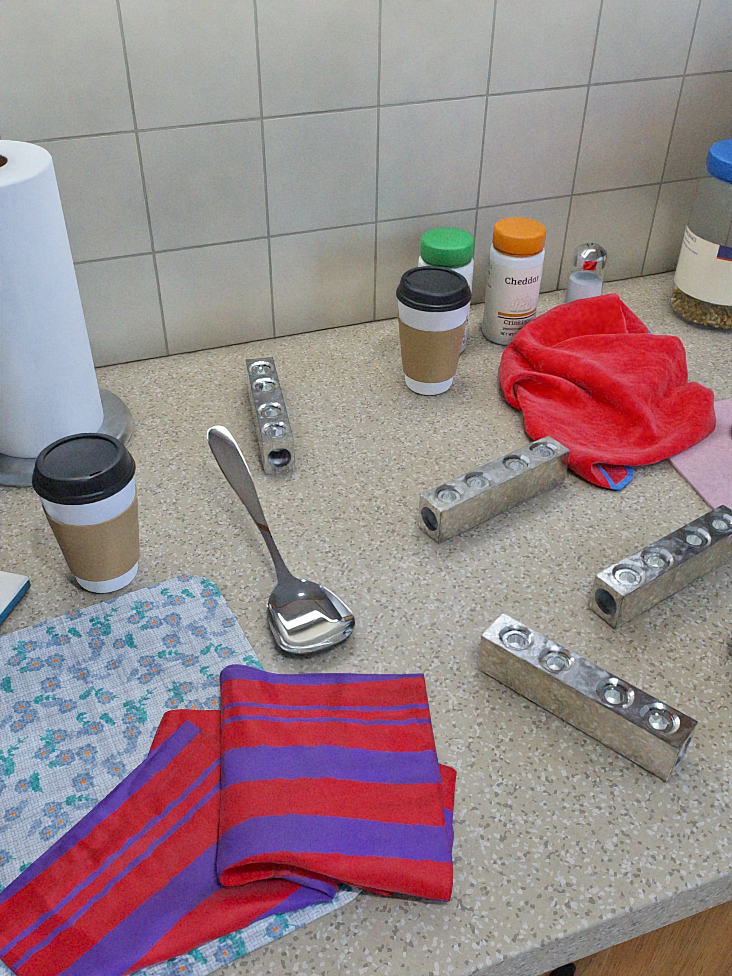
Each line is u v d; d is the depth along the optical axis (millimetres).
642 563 636
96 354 880
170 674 596
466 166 894
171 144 787
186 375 881
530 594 658
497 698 586
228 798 504
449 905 482
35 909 474
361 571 675
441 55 820
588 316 904
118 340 879
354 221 889
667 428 805
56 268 684
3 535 702
